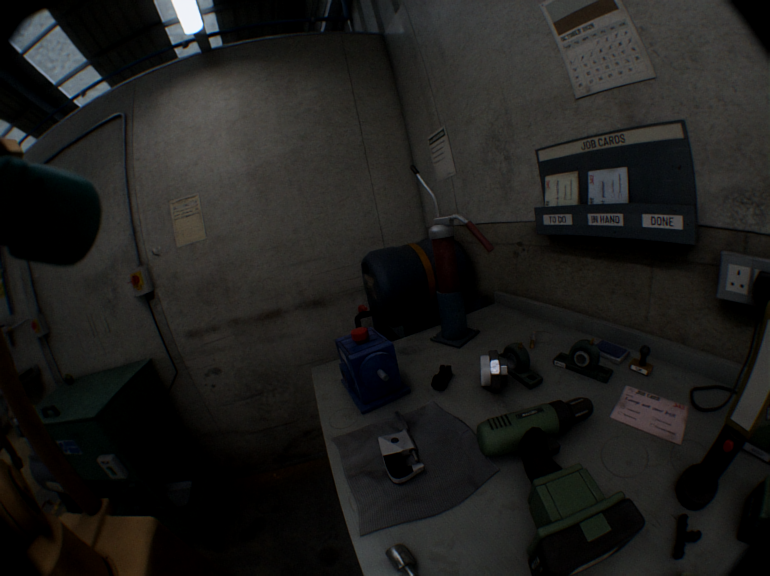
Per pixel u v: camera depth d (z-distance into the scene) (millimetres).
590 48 293
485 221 884
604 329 503
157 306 921
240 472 1182
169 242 903
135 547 131
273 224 1064
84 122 547
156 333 933
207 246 975
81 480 156
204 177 912
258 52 847
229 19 2542
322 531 852
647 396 293
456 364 602
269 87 919
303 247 1129
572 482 189
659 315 365
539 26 367
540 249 683
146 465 569
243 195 993
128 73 2327
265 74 894
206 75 787
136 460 531
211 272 1000
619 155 366
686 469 125
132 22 1316
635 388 325
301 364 1218
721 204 180
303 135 1029
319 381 643
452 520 239
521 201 698
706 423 163
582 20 261
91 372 782
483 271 977
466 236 1020
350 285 1236
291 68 928
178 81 738
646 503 137
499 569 155
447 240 645
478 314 859
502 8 417
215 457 1118
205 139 874
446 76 776
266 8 2640
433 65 809
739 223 150
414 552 204
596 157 422
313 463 1304
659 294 360
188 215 914
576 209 485
